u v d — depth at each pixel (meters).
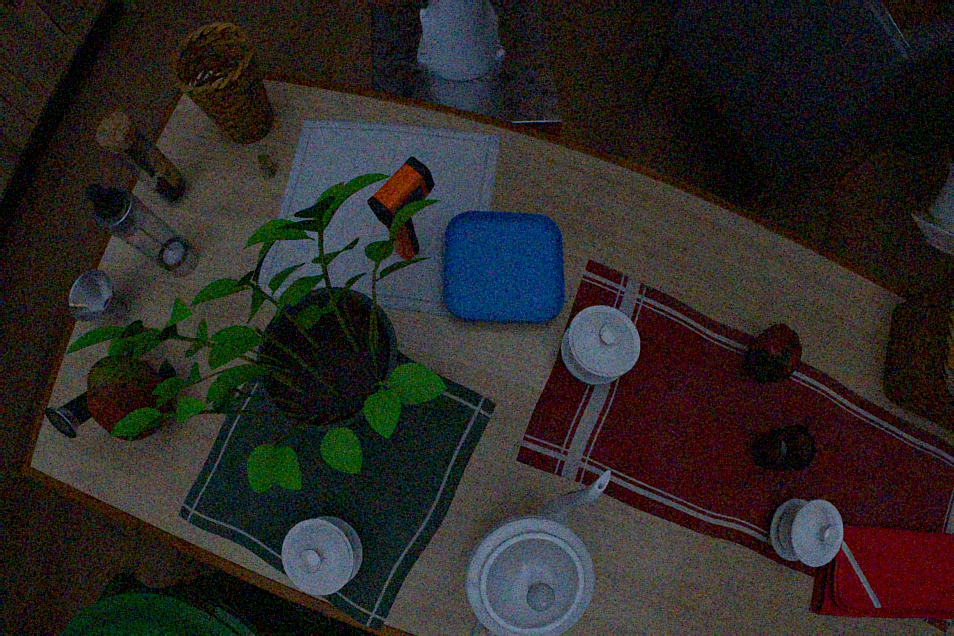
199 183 0.548
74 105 1.324
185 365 0.538
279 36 1.338
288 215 0.546
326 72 1.333
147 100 1.325
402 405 0.538
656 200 0.552
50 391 0.536
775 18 0.752
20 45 1.057
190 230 0.545
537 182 0.551
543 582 0.338
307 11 1.343
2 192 1.191
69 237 1.304
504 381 0.541
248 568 0.530
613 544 0.535
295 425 0.399
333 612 0.530
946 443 0.544
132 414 0.235
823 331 0.548
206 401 0.261
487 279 0.543
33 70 1.123
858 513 0.539
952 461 0.543
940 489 0.541
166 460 0.534
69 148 1.317
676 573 0.535
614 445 0.539
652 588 0.534
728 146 1.336
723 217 0.552
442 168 0.550
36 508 1.268
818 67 0.737
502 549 0.362
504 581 0.346
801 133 0.856
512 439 0.538
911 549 0.506
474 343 0.542
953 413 0.487
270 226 0.263
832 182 1.286
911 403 0.517
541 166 0.552
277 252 0.544
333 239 0.545
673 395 0.541
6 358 1.286
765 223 0.553
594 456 0.538
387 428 0.310
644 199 0.552
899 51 0.607
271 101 0.553
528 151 0.553
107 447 0.533
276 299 0.542
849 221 1.332
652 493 0.537
